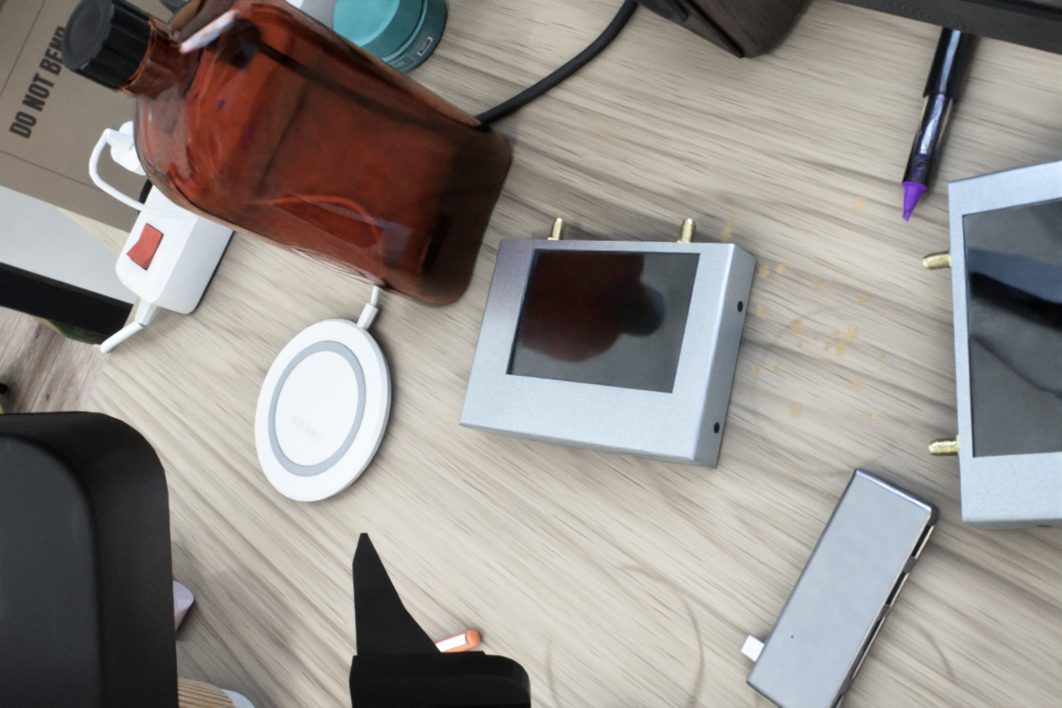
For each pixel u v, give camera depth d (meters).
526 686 0.192
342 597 0.578
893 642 0.414
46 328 2.227
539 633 0.504
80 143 0.902
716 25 0.477
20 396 2.224
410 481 0.570
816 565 0.428
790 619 0.429
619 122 0.546
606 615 0.486
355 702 0.191
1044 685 0.382
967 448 0.395
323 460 0.596
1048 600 0.388
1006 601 0.396
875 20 0.479
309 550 0.599
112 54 0.423
